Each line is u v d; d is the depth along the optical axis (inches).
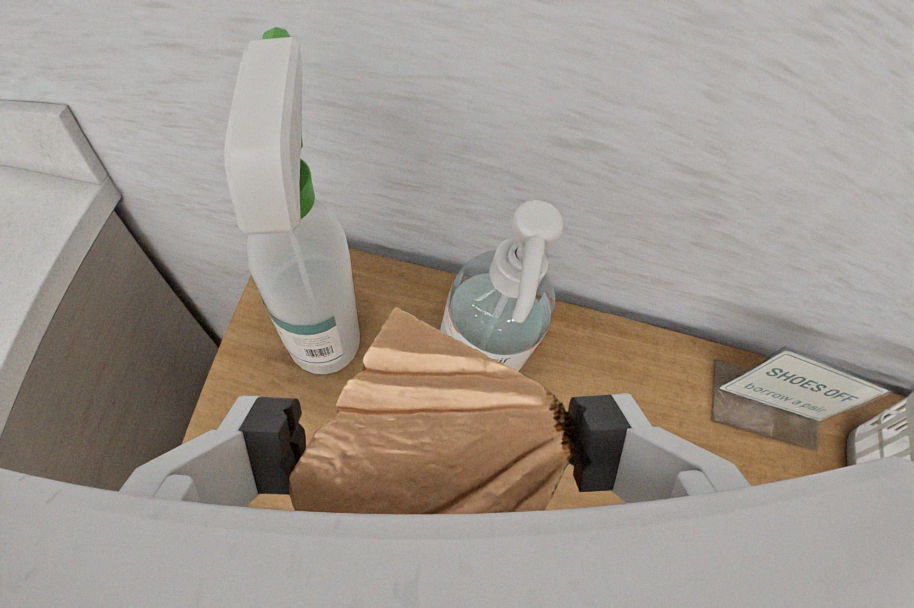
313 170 14.40
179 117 13.15
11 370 13.11
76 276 16.07
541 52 9.36
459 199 14.26
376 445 3.89
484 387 4.10
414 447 3.89
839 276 12.68
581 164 11.93
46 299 14.54
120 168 16.14
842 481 2.49
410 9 9.05
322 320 11.12
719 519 2.35
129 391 21.49
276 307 10.43
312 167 14.28
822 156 9.34
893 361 15.86
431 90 10.90
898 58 6.48
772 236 12.19
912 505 2.13
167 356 24.83
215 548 2.16
